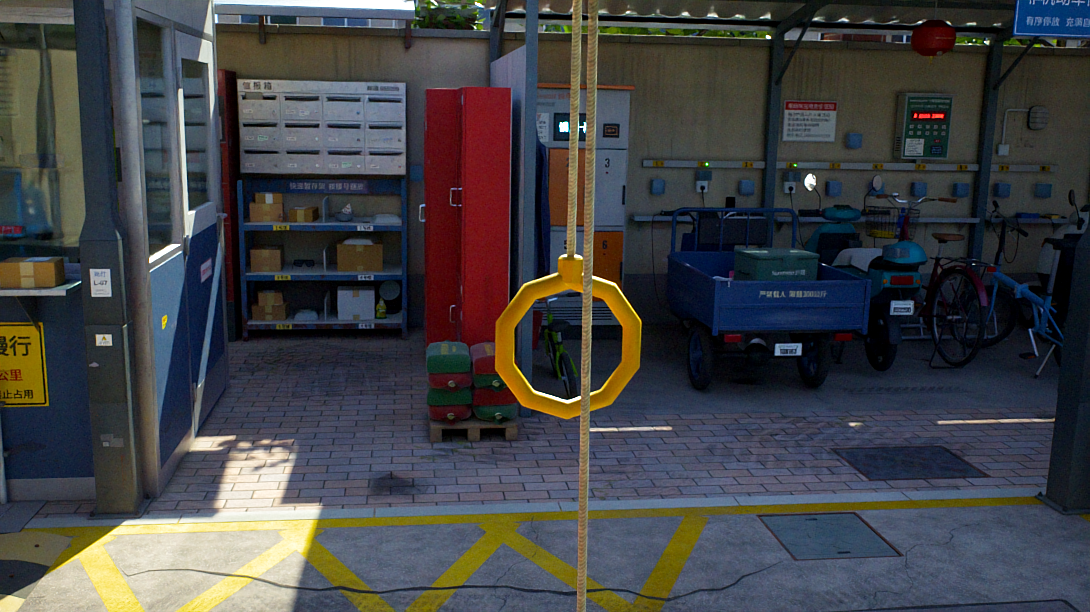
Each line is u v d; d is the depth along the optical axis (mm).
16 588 3491
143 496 4354
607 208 7321
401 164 7349
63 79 5625
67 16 3982
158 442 4365
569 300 7416
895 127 8055
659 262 8023
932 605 3526
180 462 4785
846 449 5171
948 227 8274
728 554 3907
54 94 5634
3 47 5555
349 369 6560
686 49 7727
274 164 7235
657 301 8078
